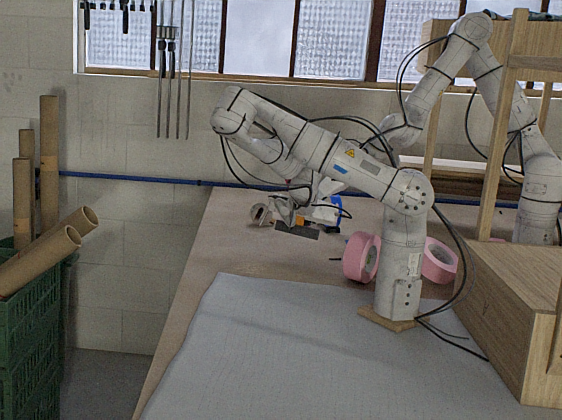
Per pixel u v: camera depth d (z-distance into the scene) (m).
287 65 2.765
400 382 1.188
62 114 2.847
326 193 1.747
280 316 1.442
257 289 1.589
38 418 2.525
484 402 1.138
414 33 2.668
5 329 1.930
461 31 1.655
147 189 2.877
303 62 2.753
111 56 2.855
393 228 1.394
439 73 1.675
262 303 1.508
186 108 2.768
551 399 1.128
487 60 1.711
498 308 1.255
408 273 1.387
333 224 1.803
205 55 2.800
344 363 1.247
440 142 2.663
